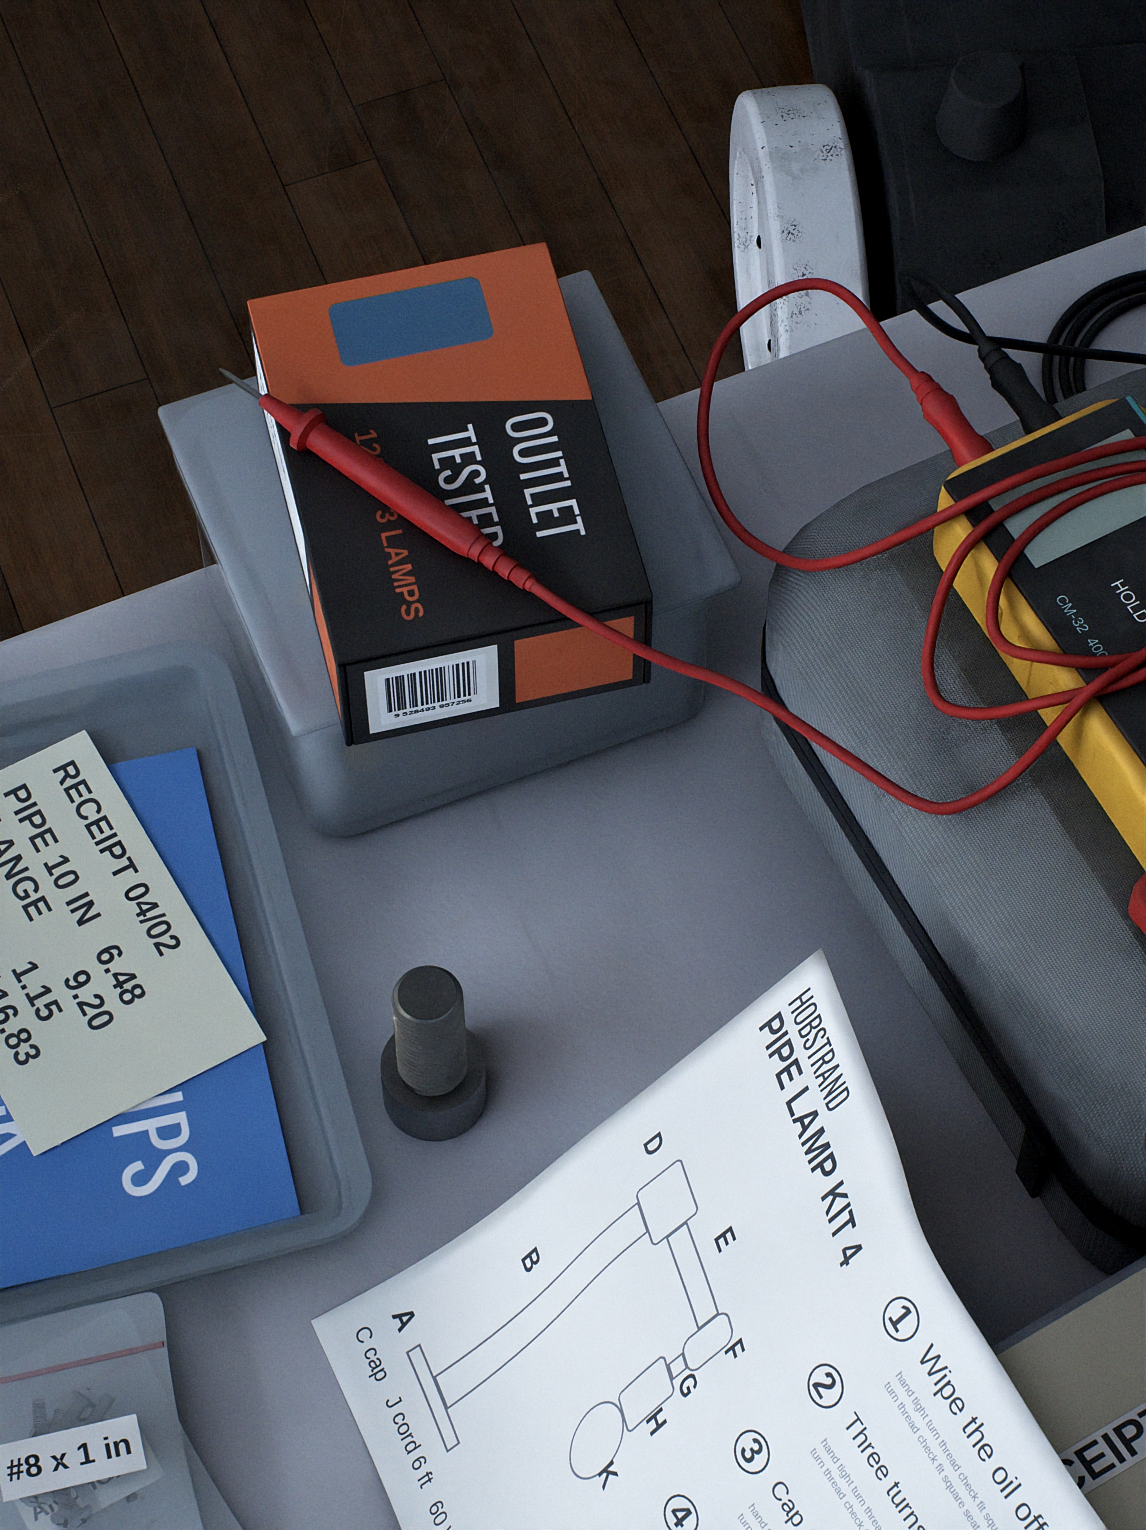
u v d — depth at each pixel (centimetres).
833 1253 97.8
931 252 195.8
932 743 104.4
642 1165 104.6
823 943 114.6
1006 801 103.1
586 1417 102.1
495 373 109.0
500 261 111.0
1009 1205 110.4
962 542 102.9
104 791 116.5
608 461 107.5
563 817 116.7
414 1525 105.1
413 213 221.2
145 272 219.2
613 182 222.2
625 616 105.8
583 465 107.4
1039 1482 92.3
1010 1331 108.5
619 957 114.4
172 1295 109.1
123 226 220.8
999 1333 108.4
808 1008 103.2
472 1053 110.6
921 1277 95.2
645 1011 113.5
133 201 221.7
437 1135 111.0
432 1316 107.5
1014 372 107.2
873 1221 97.3
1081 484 103.8
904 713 105.0
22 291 218.5
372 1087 112.3
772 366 125.1
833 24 210.9
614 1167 105.3
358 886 115.6
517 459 107.6
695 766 117.6
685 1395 99.4
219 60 226.9
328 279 218.9
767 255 198.1
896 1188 97.3
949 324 118.6
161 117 224.7
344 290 110.5
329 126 224.4
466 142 223.7
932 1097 112.1
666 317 217.5
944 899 104.5
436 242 220.1
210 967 113.6
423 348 109.5
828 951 114.4
